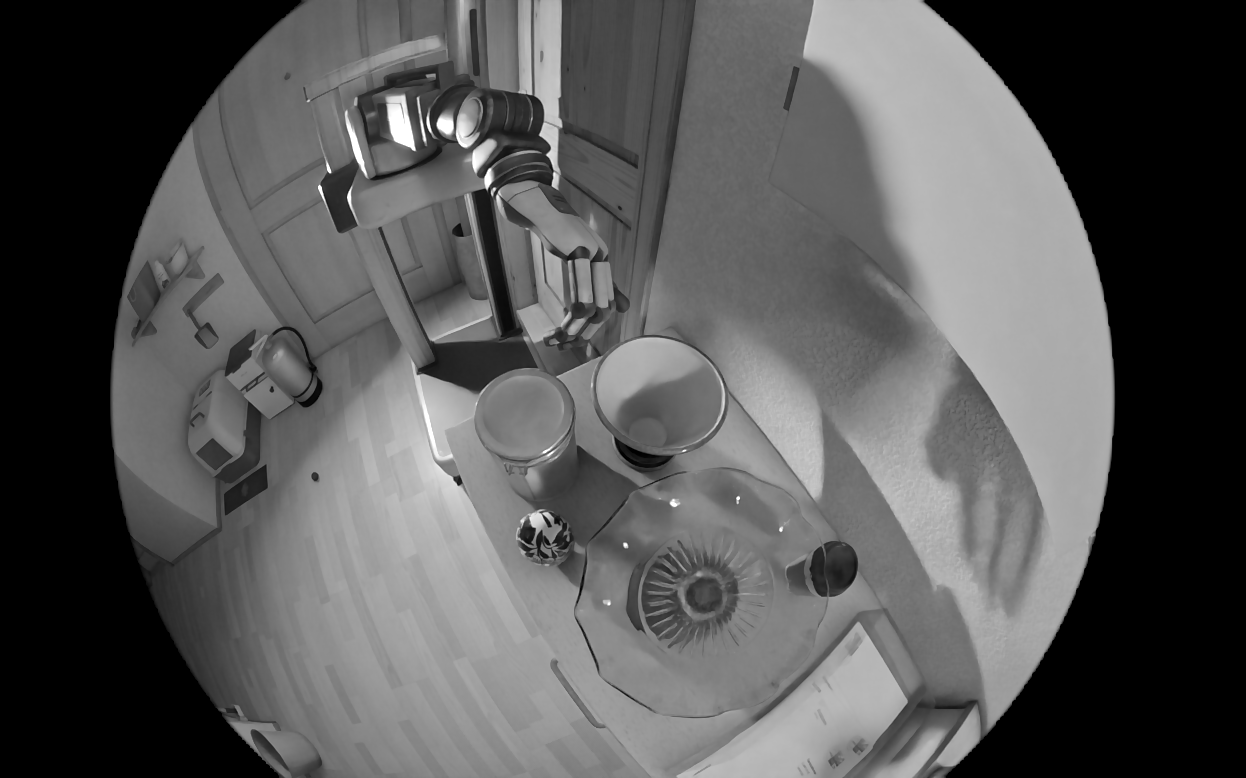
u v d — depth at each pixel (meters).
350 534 1.106
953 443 0.224
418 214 1.376
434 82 0.278
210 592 0.707
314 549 1.036
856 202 0.158
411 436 1.365
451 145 0.547
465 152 0.513
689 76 0.293
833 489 0.410
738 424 0.513
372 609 0.964
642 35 0.394
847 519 0.399
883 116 0.107
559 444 0.336
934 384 0.231
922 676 0.272
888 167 0.125
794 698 0.292
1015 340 0.093
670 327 0.605
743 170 0.324
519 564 0.394
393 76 0.320
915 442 0.270
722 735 0.277
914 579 0.297
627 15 0.378
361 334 1.651
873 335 0.281
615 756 0.762
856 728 0.244
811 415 0.406
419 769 0.611
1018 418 0.101
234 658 0.565
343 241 1.214
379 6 0.431
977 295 0.110
